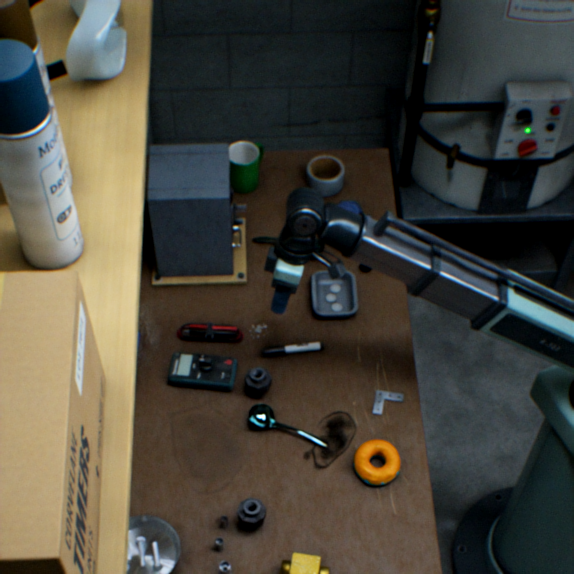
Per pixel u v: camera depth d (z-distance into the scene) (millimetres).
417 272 1762
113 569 877
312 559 1837
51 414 766
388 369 2119
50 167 940
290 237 1713
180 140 3456
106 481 921
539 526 2445
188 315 2196
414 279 1779
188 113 3356
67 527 741
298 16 3048
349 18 3059
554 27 2401
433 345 3253
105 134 1151
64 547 726
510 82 2539
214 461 2009
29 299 823
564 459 2191
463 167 2827
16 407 769
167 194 2032
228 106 3335
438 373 3197
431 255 1766
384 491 1972
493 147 2678
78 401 812
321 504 1958
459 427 3094
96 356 921
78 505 792
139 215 1088
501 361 3219
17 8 905
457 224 3517
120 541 891
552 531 2425
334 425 2048
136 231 1076
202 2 2998
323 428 2046
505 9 2382
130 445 945
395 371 2116
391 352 2141
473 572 2798
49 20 1255
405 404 2074
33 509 725
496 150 2655
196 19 3048
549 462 2253
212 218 2078
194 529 1933
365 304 2207
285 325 2180
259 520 1888
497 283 1815
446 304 1818
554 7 2353
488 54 2502
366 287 2232
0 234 1075
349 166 2421
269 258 1776
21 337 803
